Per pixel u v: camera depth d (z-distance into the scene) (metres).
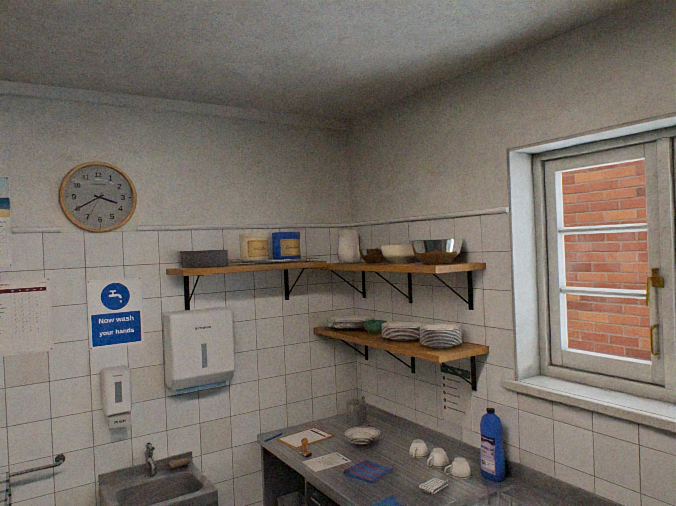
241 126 2.599
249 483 2.599
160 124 2.387
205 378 2.366
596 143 1.854
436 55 1.955
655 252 1.721
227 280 2.550
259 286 2.641
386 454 2.309
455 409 2.298
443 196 2.313
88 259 2.220
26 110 2.104
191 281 2.455
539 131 1.887
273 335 2.680
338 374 2.888
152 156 2.367
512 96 1.980
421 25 1.678
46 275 2.135
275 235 2.517
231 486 2.549
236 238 2.578
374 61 1.992
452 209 2.270
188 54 1.845
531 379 2.021
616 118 1.649
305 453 2.315
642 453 1.623
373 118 2.724
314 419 2.803
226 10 1.518
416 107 2.439
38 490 2.111
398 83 2.279
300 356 2.762
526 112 1.930
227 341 2.409
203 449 2.476
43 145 2.135
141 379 2.329
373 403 2.828
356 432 2.526
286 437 2.550
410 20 1.637
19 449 2.077
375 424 2.623
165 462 2.365
